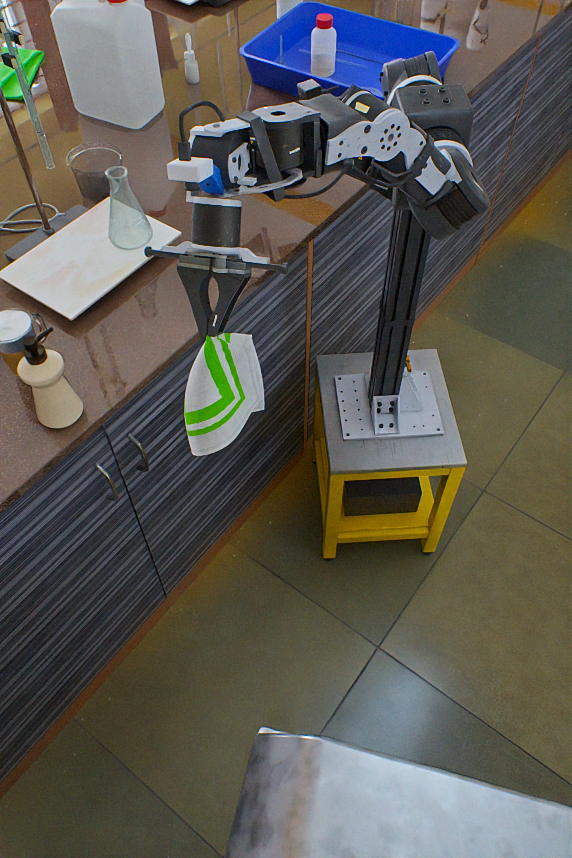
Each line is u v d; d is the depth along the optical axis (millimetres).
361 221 1656
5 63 1069
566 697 1730
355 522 1857
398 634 1826
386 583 1912
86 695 1712
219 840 1553
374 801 731
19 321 1114
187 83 1773
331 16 1693
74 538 1306
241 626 1842
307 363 1814
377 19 1808
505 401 2295
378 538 1860
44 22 1973
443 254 2309
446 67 1753
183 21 1976
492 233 2685
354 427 1634
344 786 740
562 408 2275
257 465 1879
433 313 2546
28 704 1484
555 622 1844
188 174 694
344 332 1921
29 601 1288
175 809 1590
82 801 1602
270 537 1999
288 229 1420
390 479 1819
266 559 1958
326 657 1791
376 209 1693
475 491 2087
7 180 1526
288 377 1757
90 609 1499
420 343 2456
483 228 2547
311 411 2016
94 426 1132
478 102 1895
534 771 1632
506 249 2758
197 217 774
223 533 1920
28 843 1556
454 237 2315
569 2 2014
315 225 1427
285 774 766
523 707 1716
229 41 1904
